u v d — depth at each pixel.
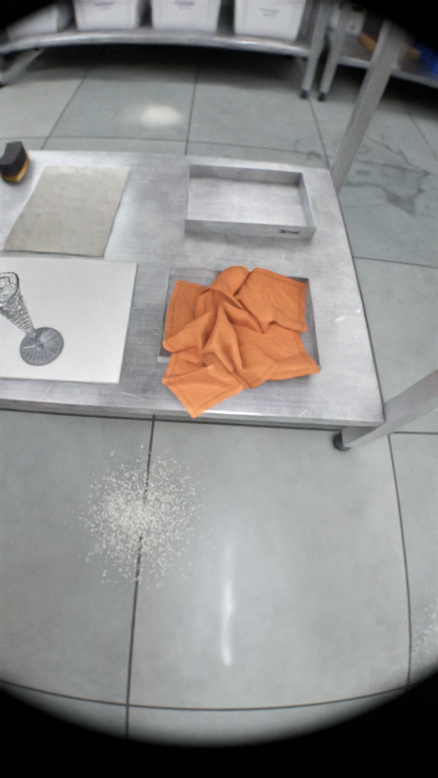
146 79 1.488
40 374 0.541
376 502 0.701
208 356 0.545
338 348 0.611
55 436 0.725
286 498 0.696
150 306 0.627
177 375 0.544
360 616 0.599
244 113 1.374
